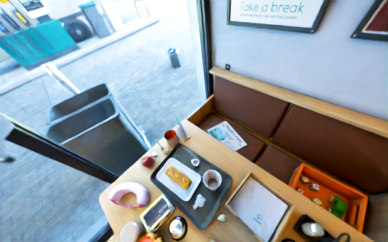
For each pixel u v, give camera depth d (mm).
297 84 748
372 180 710
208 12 830
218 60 1030
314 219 534
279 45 691
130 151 1239
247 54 839
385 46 472
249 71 905
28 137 514
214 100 1256
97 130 930
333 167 816
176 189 684
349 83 597
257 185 615
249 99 976
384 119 592
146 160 748
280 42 680
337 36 535
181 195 658
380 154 630
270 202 568
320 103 697
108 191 741
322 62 616
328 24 531
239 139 1111
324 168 862
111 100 1080
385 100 554
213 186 659
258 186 612
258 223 533
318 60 621
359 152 683
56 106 1159
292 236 515
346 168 768
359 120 606
